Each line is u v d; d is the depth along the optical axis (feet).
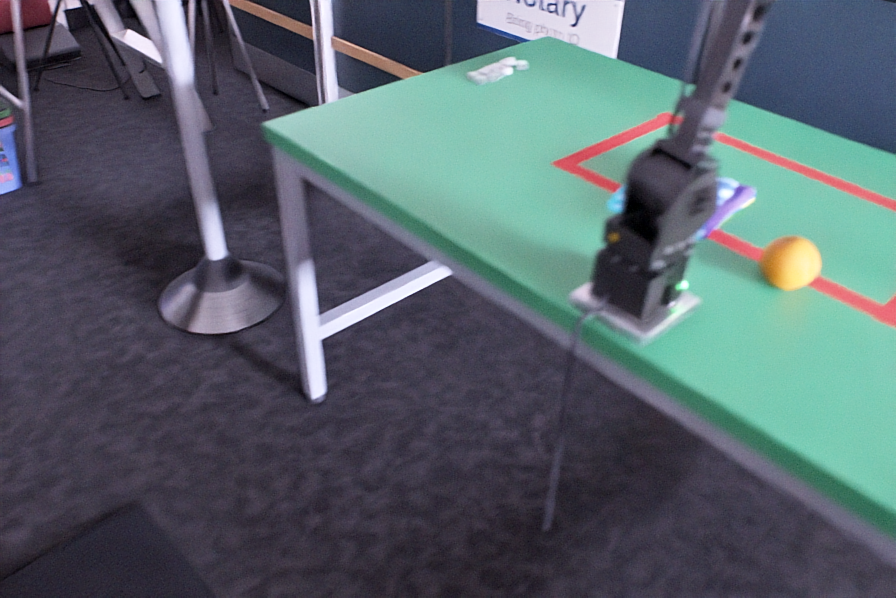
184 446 5.653
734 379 2.947
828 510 2.702
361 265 7.552
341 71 9.714
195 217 8.206
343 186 4.271
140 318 6.829
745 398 2.865
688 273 3.507
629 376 3.194
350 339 6.656
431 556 4.954
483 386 6.221
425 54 8.449
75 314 6.857
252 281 6.946
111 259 7.551
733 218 3.904
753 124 4.824
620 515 5.238
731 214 3.935
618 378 3.249
